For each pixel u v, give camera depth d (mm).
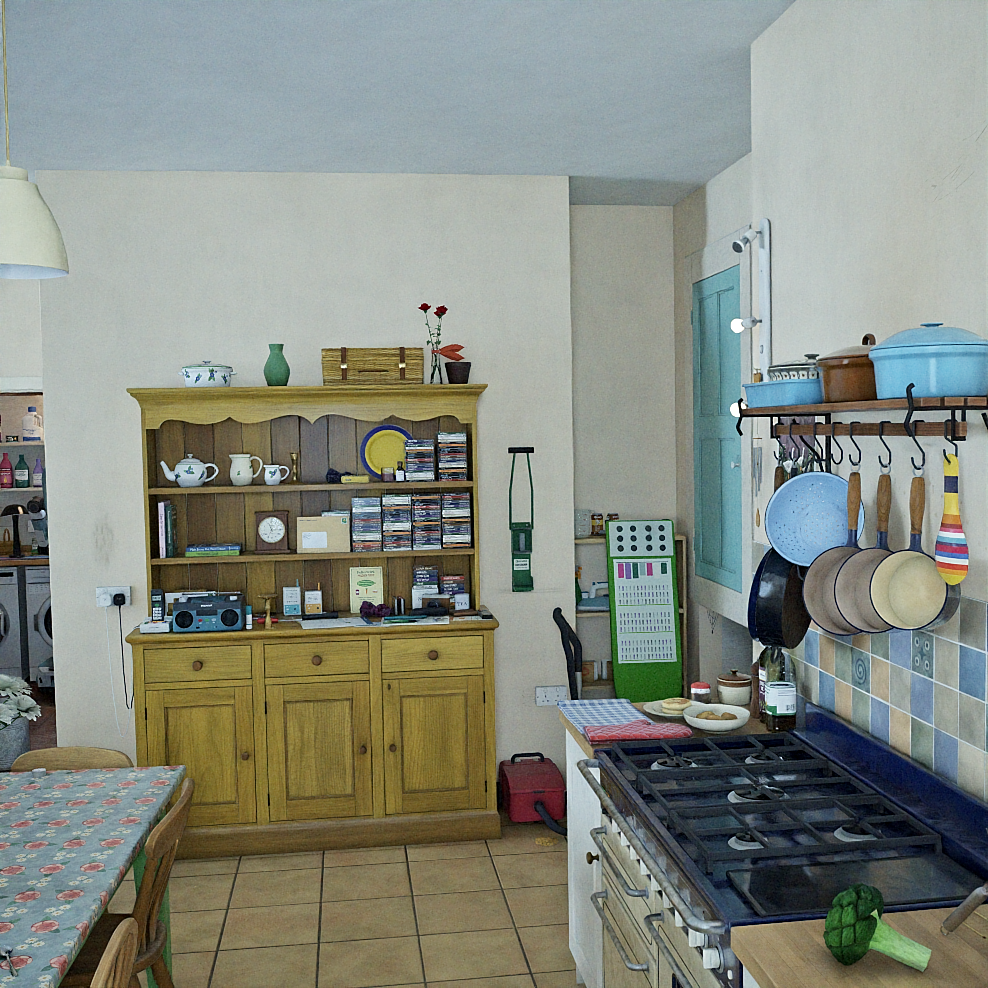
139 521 5078
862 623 2406
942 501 2434
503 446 5294
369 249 5161
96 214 4985
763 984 1784
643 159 4975
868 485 2780
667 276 6048
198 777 4691
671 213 6034
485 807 4861
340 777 4774
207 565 5077
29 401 8567
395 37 3375
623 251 6008
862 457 2809
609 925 2785
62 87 3784
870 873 2157
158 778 3302
